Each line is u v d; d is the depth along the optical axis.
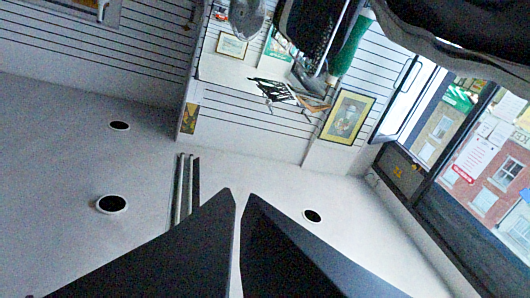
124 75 3.749
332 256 0.054
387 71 3.442
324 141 3.759
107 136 3.084
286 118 3.595
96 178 2.527
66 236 1.986
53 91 3.474
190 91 3.179
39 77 3.569
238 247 2.407
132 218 2.297
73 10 3.318
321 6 2.445
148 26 3.529
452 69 0.497
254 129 3.566
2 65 3.431
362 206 3.618
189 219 0.053
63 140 2.799
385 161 4.024
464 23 0.447
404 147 3.798
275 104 3.456
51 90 3.478
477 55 0.454
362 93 3.521
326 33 2.345
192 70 3.075
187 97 3.206
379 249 3.009
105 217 2.220
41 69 3.531
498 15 0.378
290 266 0.055
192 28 3.301
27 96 3.211
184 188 2.168
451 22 0.463
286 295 0.054
